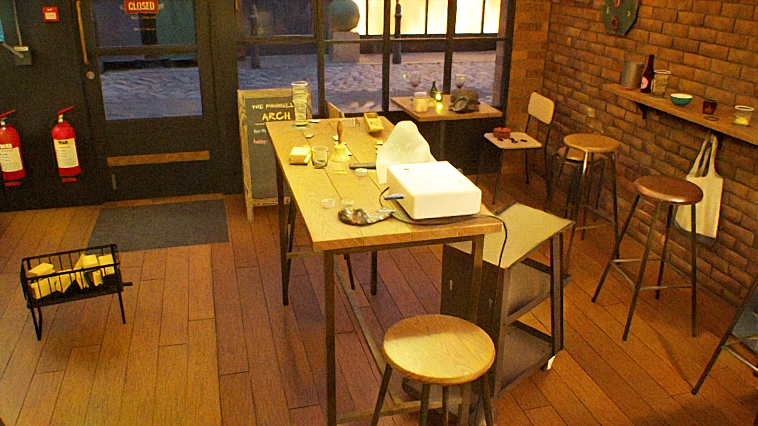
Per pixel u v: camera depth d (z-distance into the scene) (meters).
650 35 3.917
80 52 4.300
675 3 3.678
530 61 5.163
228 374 2.851
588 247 4.143
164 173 4.769
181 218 4.474
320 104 4.850
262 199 4.444
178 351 3.007
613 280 3.728
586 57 4.610
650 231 3.009
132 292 3.513
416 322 1.878
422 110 4.371
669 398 2.732
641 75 3.881
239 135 4.778
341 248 1.903
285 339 3.117
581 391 2.774
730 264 3.452
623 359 2.997
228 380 2.811
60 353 2.969
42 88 4.302
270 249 4.047
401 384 2.807
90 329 3.163
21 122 4.348
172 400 2.678
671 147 3.829
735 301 3.436
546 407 2.674
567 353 3.040
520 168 5.524
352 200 2.083
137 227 4.318
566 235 4.315
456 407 2.547
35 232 4.228
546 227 2.593
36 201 4.576
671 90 3.783
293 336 3.143
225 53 4.526
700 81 3.547
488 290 2.403
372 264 3.449
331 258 1.907
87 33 4.267
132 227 4.316
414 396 2.609
